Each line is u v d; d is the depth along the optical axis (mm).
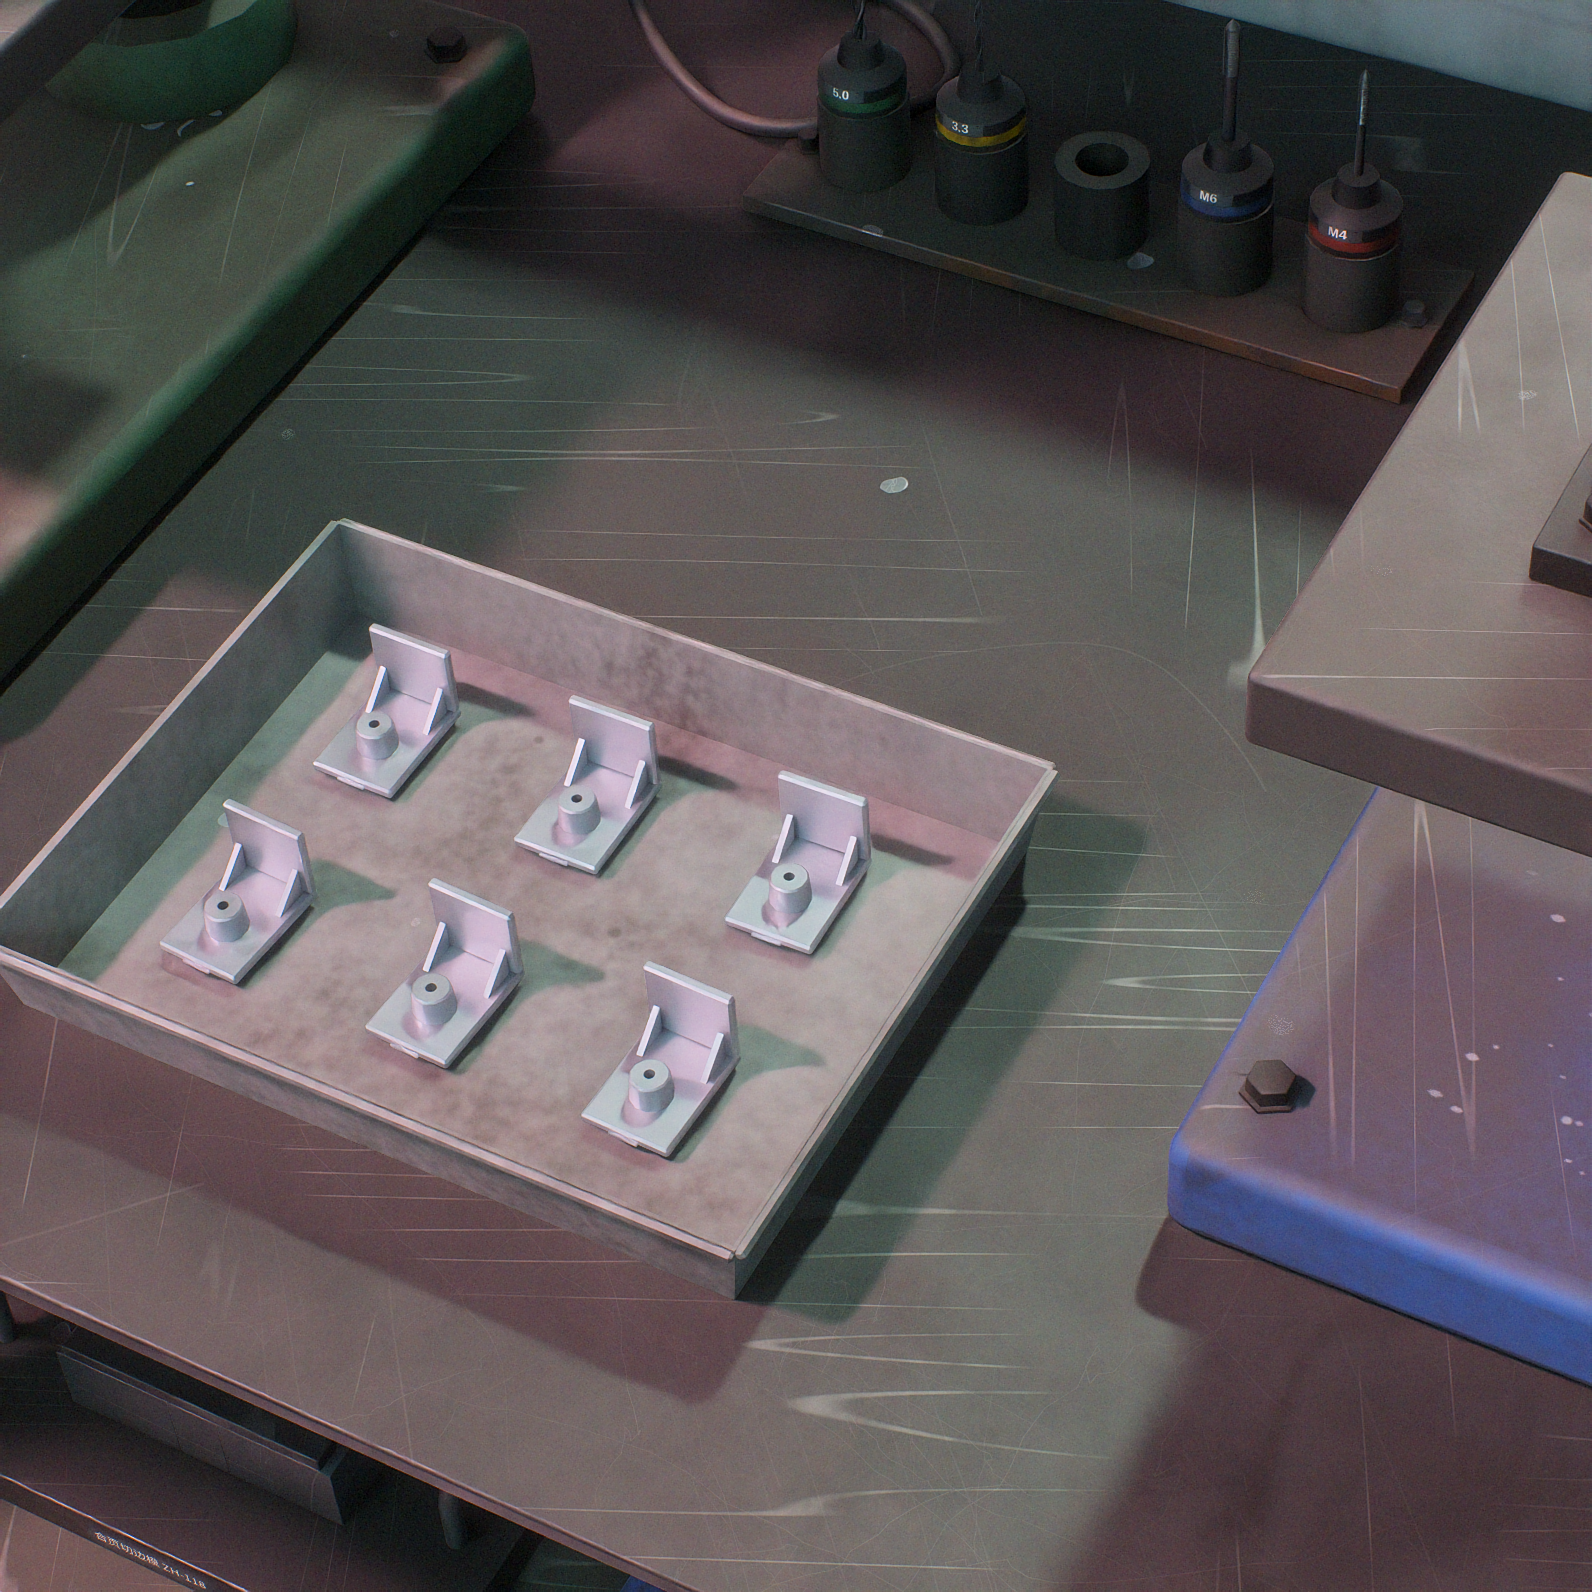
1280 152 1383
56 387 1267
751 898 1136
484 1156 1040
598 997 1120
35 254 1318
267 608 1196
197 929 1139
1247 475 1264
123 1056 1116
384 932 1143
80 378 1270
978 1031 1105
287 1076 1064
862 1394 1020
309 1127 1094
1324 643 912
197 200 1334
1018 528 1252
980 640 1217
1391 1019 1048
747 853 1157
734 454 1285
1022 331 1321
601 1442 1014
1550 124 1385
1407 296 1311
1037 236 1344
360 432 1304
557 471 1284
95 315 1293
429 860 1162
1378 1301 1025
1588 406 966
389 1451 1016
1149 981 1115
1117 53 1430
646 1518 997
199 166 1347
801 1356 1030
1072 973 1118
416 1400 1027
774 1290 1045
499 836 1168
